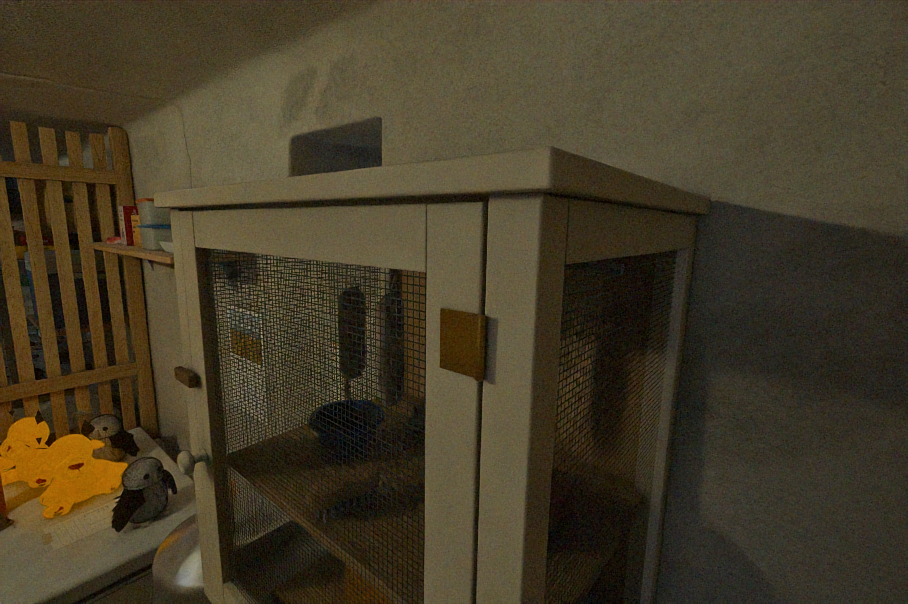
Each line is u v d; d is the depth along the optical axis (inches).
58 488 55.31
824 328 18.18
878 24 16.19
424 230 10.89
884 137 16.54
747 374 20.13
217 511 23.38
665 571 23.74
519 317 9.38
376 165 51.72
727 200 19.97
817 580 19.51
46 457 56.26
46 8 33.88
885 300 16.91
